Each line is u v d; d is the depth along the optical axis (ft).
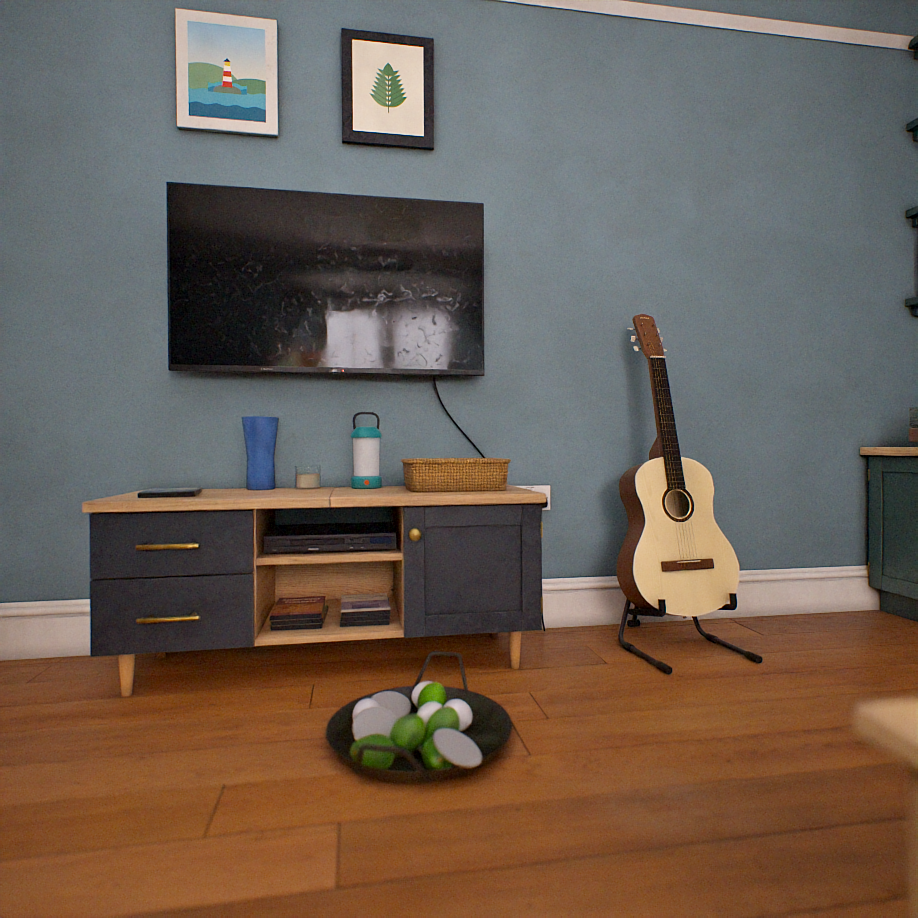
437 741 3.704
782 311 7.339
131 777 3.773
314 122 6.380
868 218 7.531
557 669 5.546
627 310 6.998
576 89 6.870
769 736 4.264
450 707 4.054
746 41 7.227
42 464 5.963
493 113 6.708
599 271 6.936
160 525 4.847
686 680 5.279
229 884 2.847
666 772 3.797
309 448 6.398
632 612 6.099
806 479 7.414
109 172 6.045
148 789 3.640
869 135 7.523
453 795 3.553
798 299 7.375
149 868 2.960
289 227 6.052
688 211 7.118
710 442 7.191
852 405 7.515
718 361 7.200
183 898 2.762
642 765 3.880
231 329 5.965
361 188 6.469
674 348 7.102
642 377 7.037
